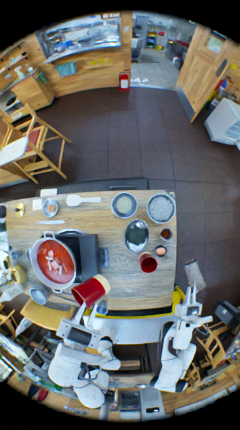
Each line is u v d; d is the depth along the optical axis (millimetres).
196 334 1323
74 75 1058
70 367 139
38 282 656
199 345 1306
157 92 1475
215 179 1416
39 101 1191
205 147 1434
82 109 1453
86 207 675
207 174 1418
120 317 814
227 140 1284
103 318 788
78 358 130
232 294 1352
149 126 1439
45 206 664
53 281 536
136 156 1420
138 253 667
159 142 1430
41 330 1314
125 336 773
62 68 798
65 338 206
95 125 1438
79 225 672
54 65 706
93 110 1451
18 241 666
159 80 1496
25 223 671
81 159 1418
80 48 525
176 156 1423
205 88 780
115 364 422
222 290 1358
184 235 1389
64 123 1442
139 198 678
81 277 597
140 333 775
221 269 1372
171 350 1309
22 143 668
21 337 1141
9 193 1402
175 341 354
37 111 1453
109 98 1462
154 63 1542
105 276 662
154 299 657
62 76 970
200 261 1377
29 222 671
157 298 657
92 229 671
